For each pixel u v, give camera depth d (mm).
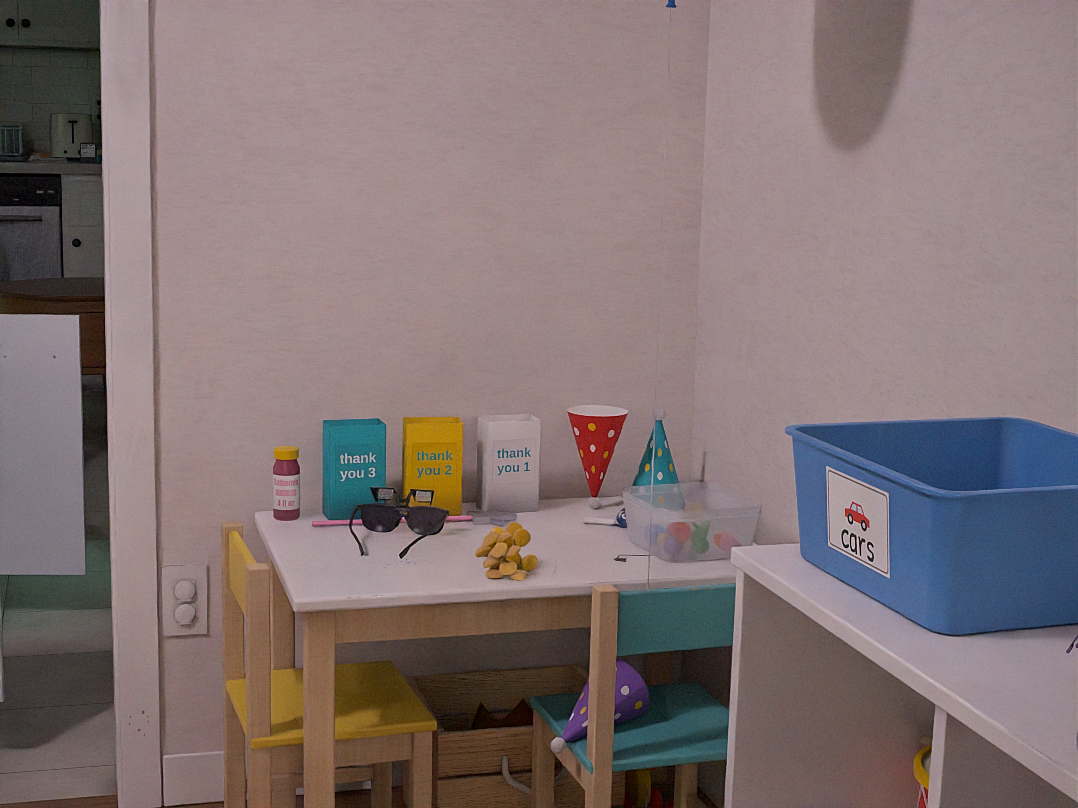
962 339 1880
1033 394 1741
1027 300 1748
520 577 2160
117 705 2529
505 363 2610
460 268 2560
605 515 2535
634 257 2640
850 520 1448
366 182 2493
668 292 2668
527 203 2572
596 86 2569
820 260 2236
